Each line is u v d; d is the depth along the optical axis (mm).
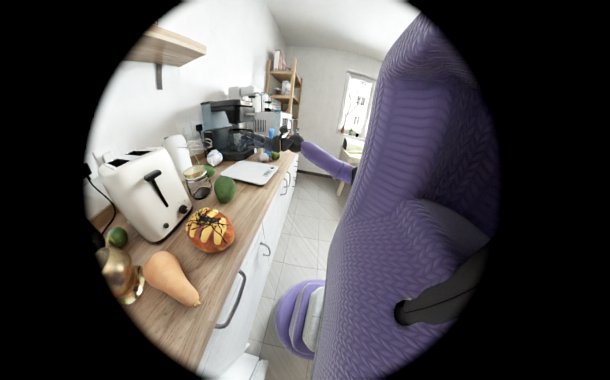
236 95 595
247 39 549
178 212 209
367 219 133
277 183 446
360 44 910
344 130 1938
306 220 1429
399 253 71
